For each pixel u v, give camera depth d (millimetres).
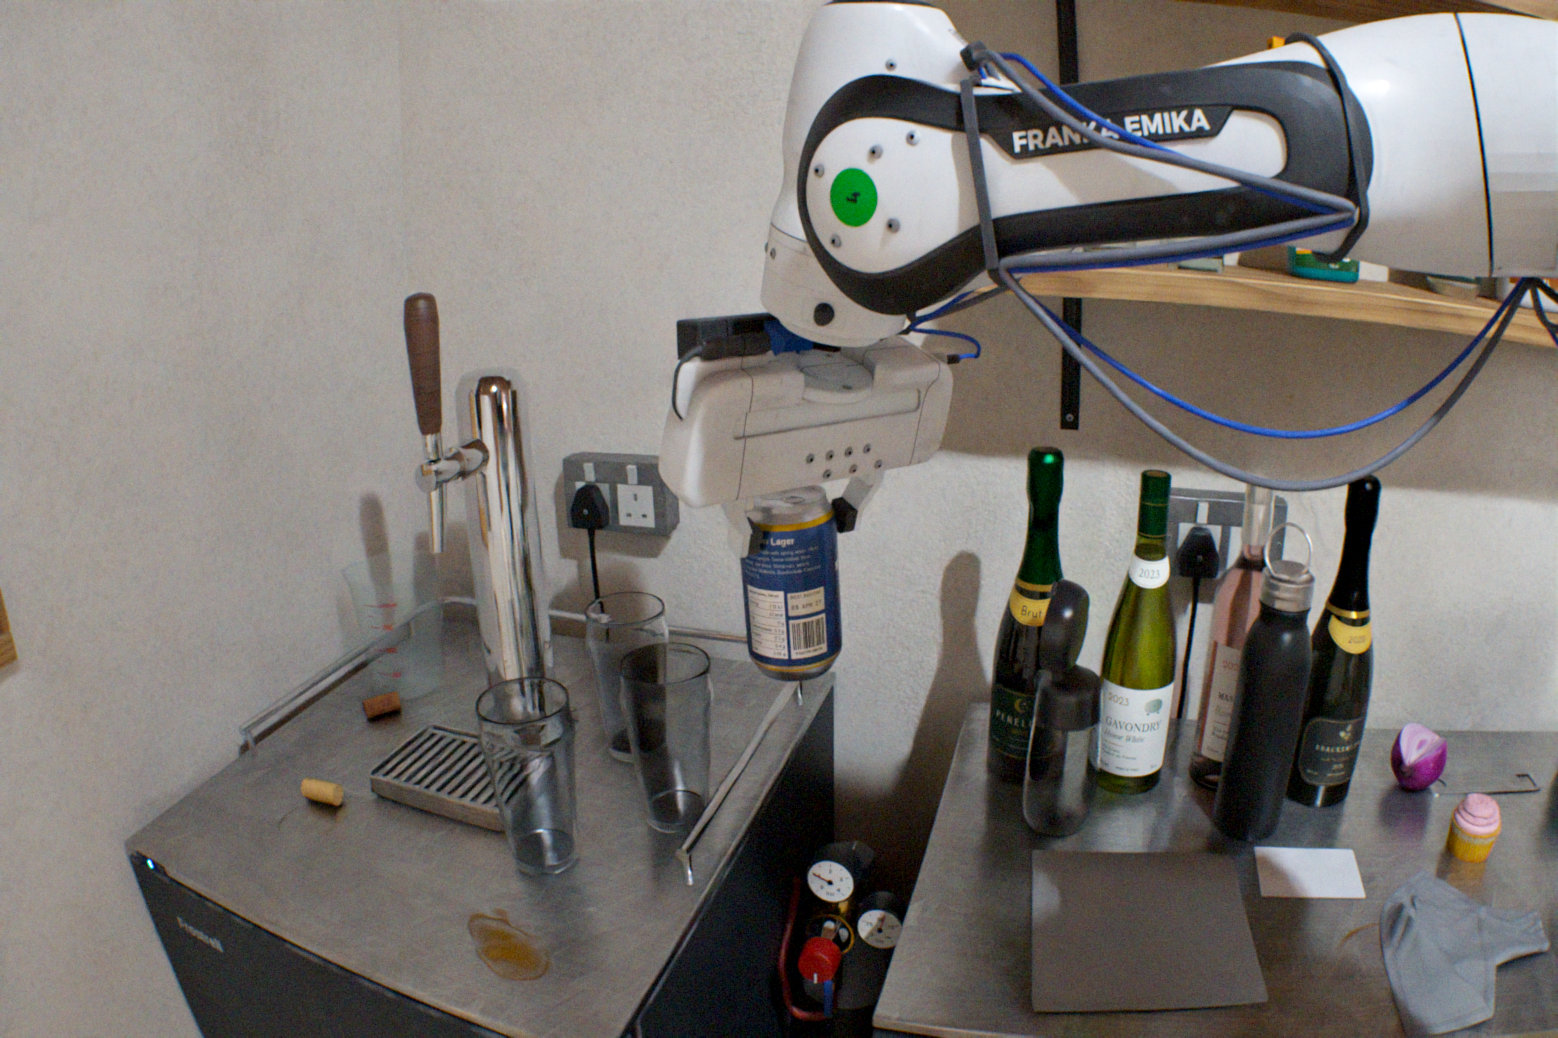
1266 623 779
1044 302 1041
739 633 1184
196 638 963
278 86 1003
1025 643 925
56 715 760
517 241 1231
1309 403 965
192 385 939
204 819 852
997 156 361
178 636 935
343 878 788
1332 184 297
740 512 594
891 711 1236
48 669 753
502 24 1154
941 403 632
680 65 1098
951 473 1129
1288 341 956
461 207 1245
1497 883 668
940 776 1239
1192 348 997
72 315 763
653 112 1125
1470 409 892
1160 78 321
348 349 1198
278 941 721
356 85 1141
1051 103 338
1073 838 861
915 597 1184
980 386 1090
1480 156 274
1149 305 1002
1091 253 349
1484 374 875
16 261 682
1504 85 259
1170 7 900
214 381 972
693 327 593
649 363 1216
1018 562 1130
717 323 595
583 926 748
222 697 1003
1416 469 935
